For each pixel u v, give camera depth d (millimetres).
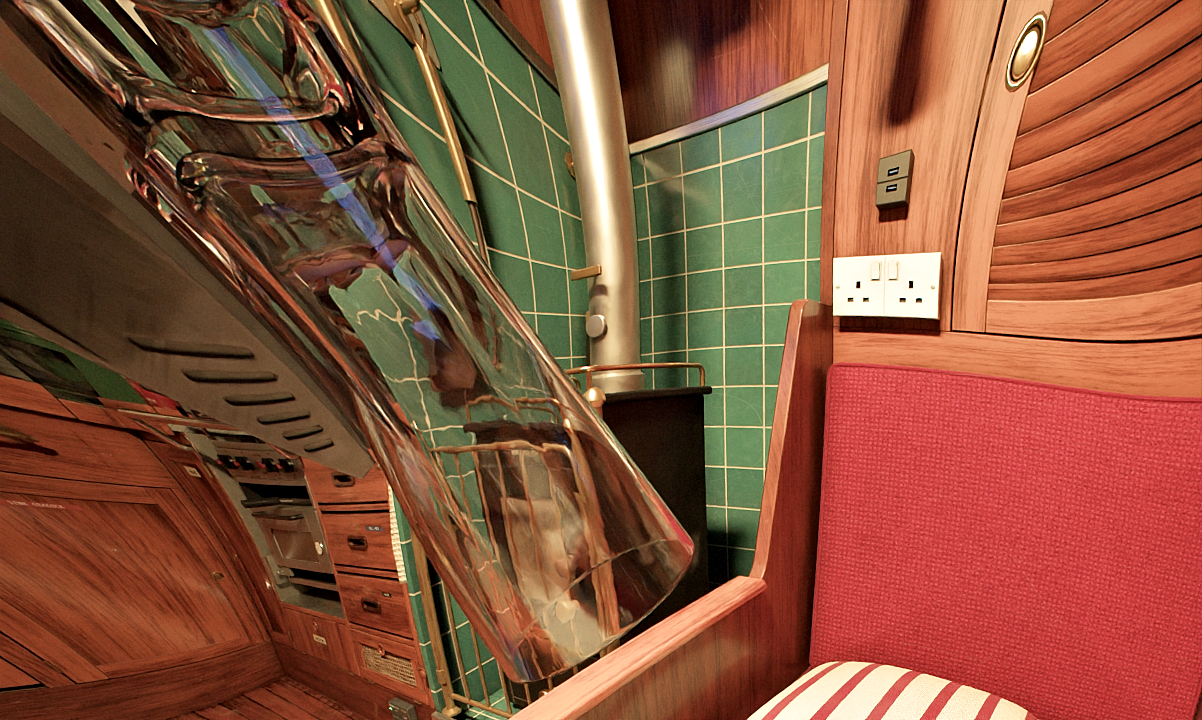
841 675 718
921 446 710
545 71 674
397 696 1508
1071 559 673
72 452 1510
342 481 1225
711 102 737
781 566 782
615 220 582
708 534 1105
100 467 1537
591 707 491
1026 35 536
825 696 666
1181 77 515
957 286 638
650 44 748
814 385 737
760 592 720
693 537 800
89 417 1506
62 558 1522
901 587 797
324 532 1351
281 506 1483
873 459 749
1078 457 623
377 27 547
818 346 717
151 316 102
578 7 516
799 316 656
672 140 764
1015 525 691
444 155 589
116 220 97
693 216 802
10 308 98
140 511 1590
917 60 569
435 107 569
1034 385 619
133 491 1574
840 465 777
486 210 632
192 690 1746
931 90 571
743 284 831
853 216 646
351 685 1663
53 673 1548
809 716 631
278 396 114
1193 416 550
